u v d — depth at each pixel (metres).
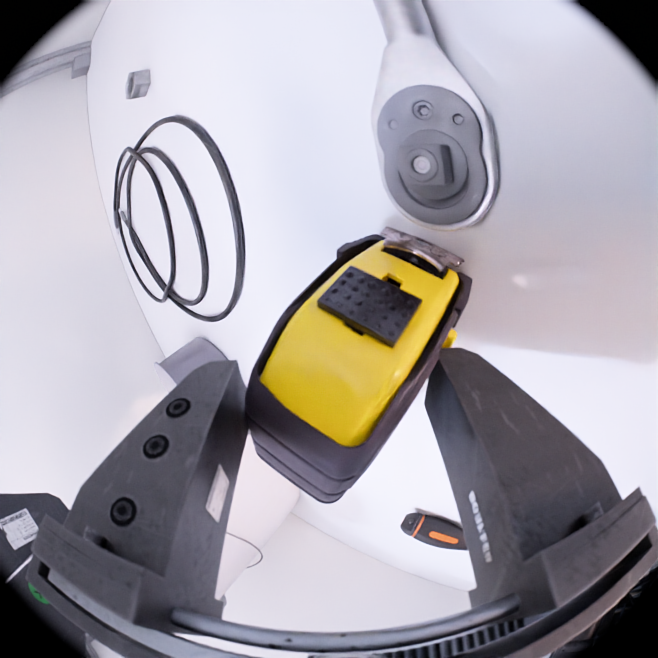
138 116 0.169
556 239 0.073
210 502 0.056
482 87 0.058
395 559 0.426
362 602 0.418
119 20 0.090
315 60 0.081
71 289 0.334
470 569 0.273
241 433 0.088
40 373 0.292
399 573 0.469
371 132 0.093
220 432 0.071
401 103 0.062
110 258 0.388
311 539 0.596
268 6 0.065
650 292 0.051
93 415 0.387
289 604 0.431
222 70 0.104
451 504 0.199
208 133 0.138
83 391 0.369
